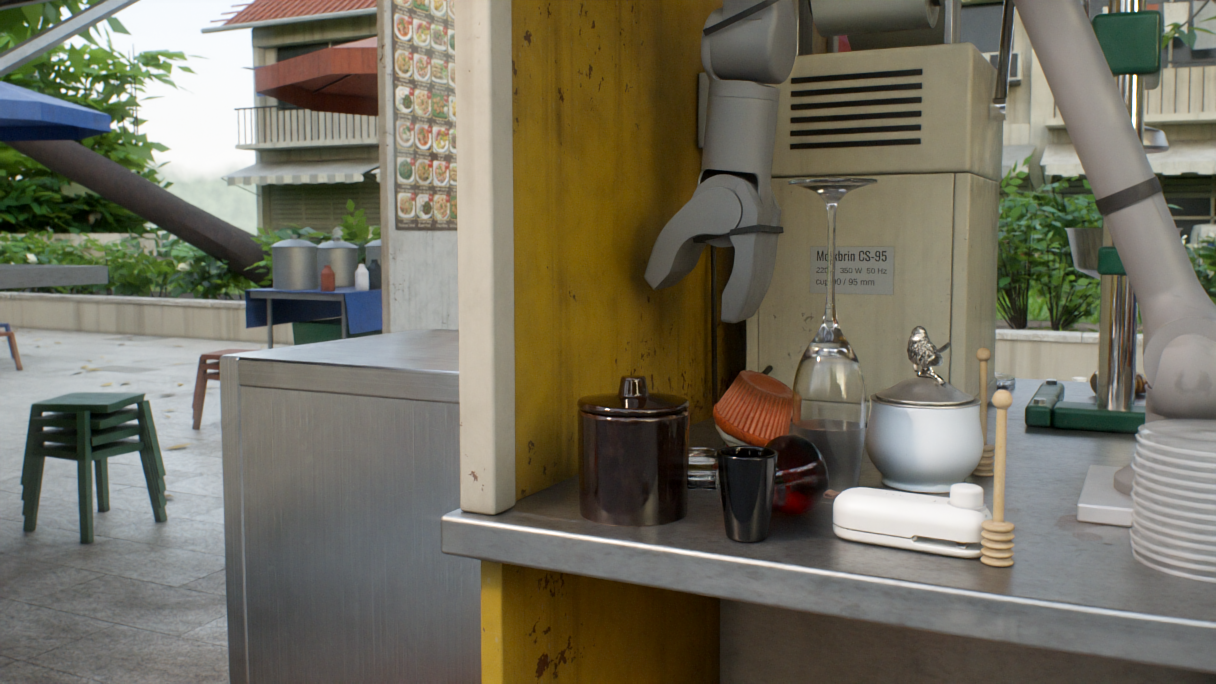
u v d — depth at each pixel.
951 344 1.111
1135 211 0.803
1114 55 1.107
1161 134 1.187
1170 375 0.763
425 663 1.381
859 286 1.148
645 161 1.042
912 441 0.860
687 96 1.132
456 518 0.798
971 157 1.096
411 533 1.377
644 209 1.043
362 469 1.406
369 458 1.400
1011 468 0.965
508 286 0.805
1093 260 1.203
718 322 1.238
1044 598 0.621
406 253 3.091
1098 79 0.813
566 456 0.915
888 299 1.136
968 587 0.641
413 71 3.093
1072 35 0.818
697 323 1.179
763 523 0.729
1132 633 0.597
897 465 0.870
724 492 0.732
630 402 0.778
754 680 1.234
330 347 1.609
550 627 0.883
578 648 0.929
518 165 0.830
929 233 1.113
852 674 1.183
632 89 1.010
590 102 0.935
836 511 0.743
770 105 0.955
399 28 3.030
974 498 0.702
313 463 1.443
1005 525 0.679
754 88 0.945
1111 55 1.108
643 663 1.055
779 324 1.191
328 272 6.045
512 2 0.815
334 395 1.419
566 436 0.914
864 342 1.150
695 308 1.173
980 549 0.698
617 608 0.998
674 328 1.121
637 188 1.027
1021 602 0.623
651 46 1.046
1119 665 1.061
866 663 1.175
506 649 0.822
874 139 1.132
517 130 0.827
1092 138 0.815
